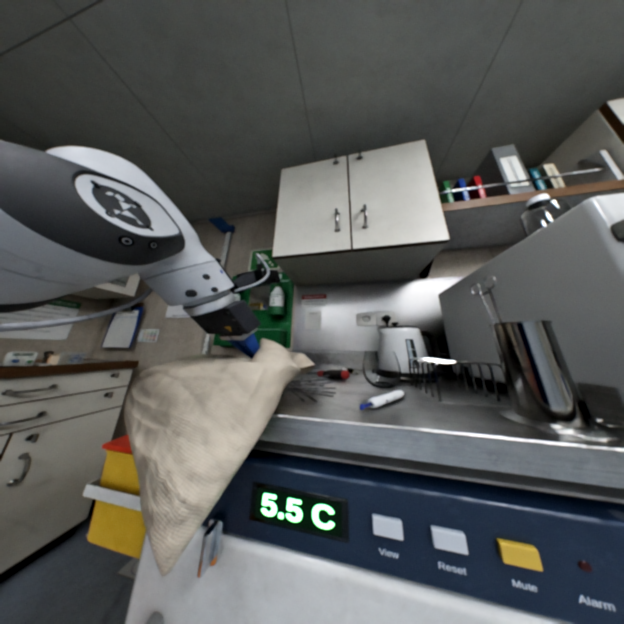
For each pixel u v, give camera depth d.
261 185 1.004
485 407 0.286
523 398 0.231
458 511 0.163
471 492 0.172
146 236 0.128
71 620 0.509
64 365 0.686
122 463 0.308
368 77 0.600
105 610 0.529
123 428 0.927
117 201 0.119
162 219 0.151
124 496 0.283
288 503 0.190
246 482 0.205
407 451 0.178
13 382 0.593
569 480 0.150
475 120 0.707
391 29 0.510
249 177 0.958
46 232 0.094
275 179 0.967
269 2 0.473
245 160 0.872
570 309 0.272
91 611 0.527
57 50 0.555
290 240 0.664
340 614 0.159
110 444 0.322
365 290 0.873
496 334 0.267
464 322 0.523
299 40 0.530
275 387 0.219
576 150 0.639
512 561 0.145
